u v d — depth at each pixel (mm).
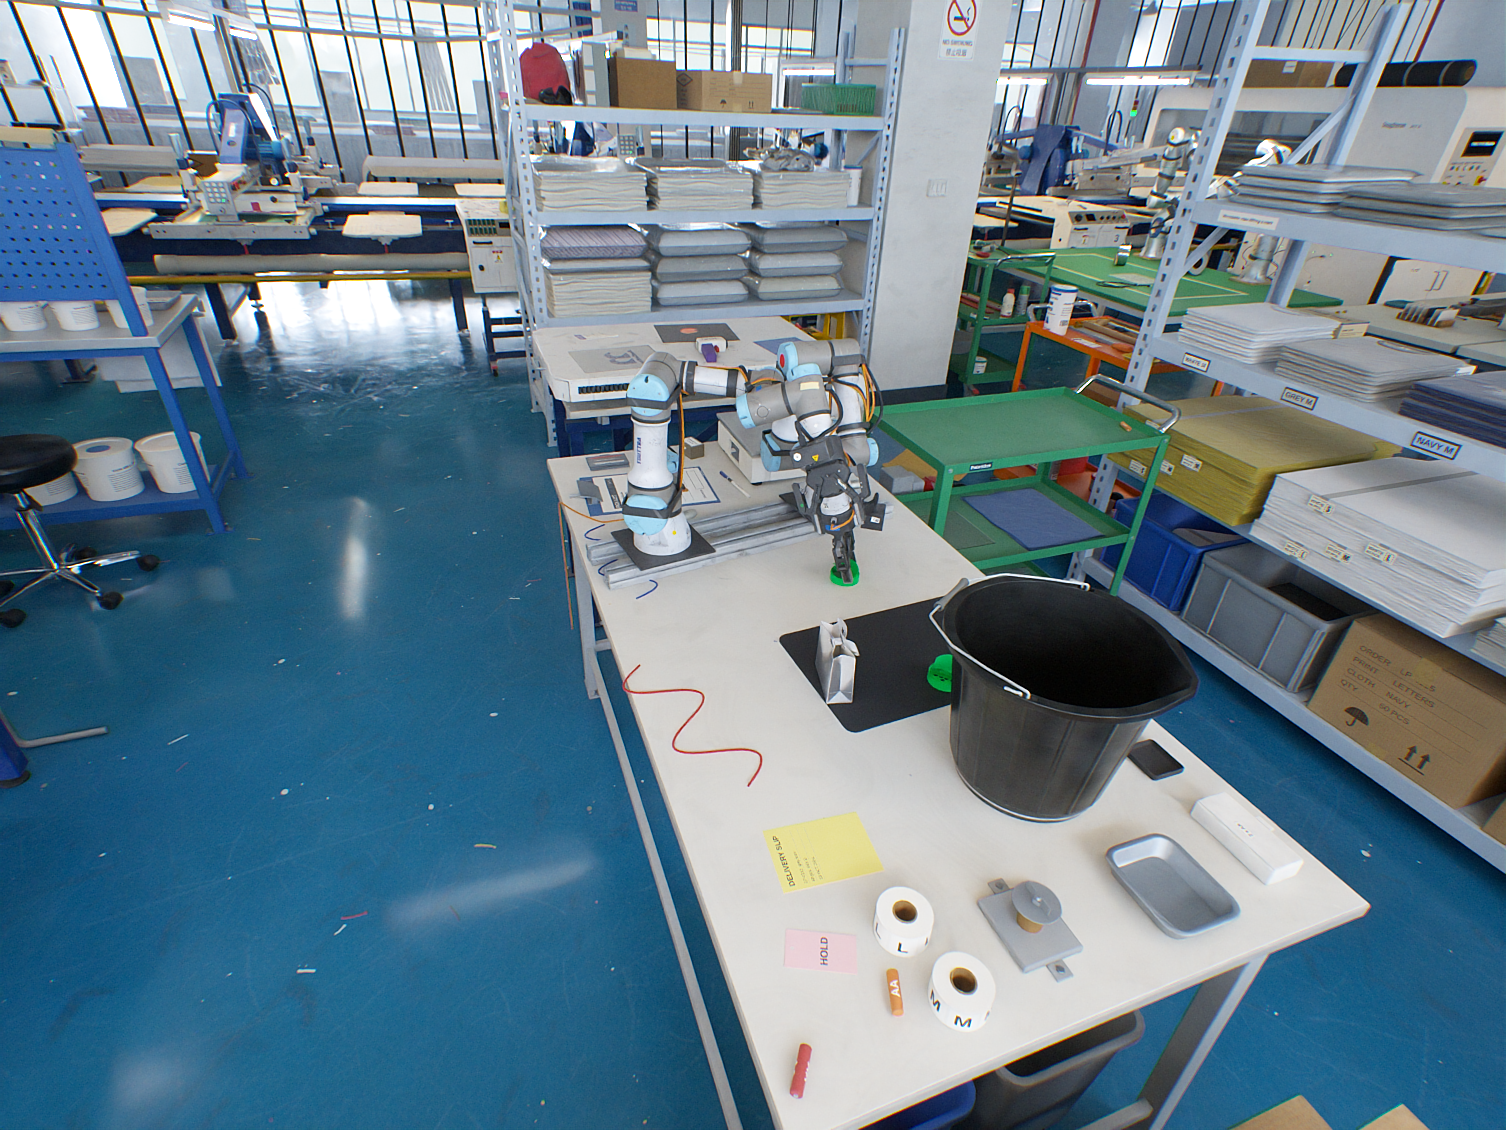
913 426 2440
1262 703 2683
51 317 3073
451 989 1740
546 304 4202
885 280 4647
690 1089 1585
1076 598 1237
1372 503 2161
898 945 963
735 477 2161
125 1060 1608
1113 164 7105
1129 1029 1398
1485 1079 1684
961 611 1192
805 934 993
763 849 1102
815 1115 823
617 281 4033
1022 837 1138
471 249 4860
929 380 5121
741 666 1449
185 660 2662
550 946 1830
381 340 5917
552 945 1833
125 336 2916
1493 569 1873
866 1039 889
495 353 5294
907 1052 879
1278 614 2486
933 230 4598
